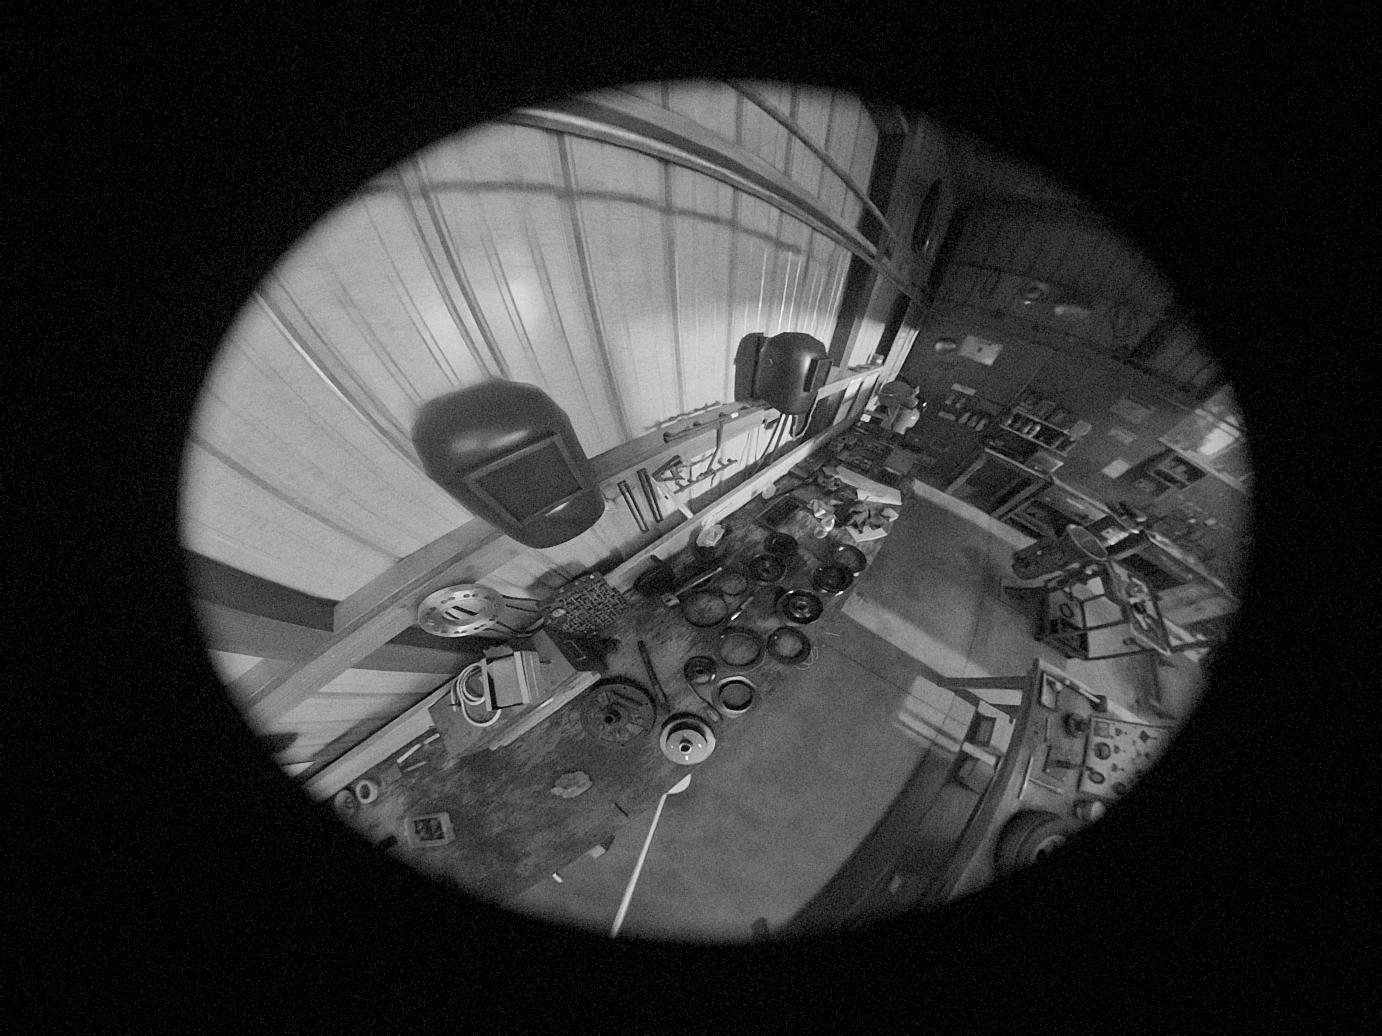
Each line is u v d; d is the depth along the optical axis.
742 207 0.359
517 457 0.266
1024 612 1.604
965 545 2.231
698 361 0.685
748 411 0.797
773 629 0.933
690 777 0.985
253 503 0.140
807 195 0.336
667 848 0.649
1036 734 0.497
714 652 0.849
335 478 0.235
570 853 0.306
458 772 0.434
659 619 0.961
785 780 0.961
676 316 0.530
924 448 1.915
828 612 0.978
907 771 0.910
